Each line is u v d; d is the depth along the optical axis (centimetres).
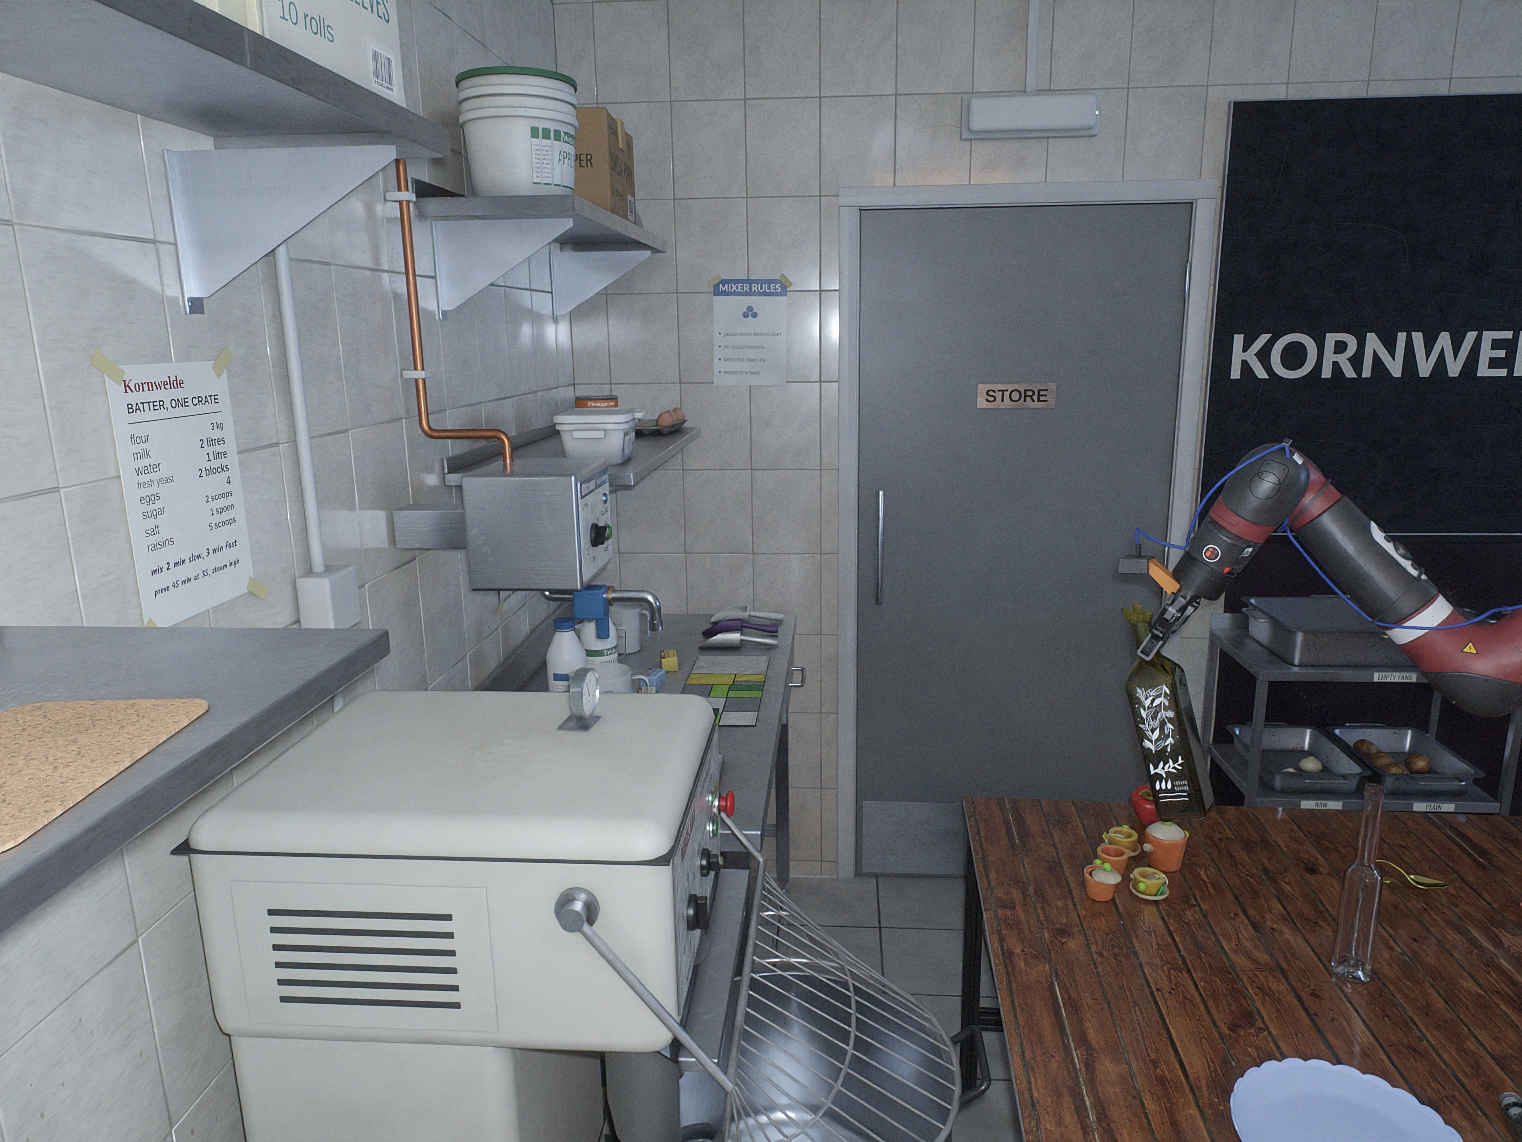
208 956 112.6
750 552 298.9
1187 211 269.4
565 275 268.6
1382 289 268.1
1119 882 182.0
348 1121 117.1
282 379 139.3
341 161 114.8
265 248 117.6
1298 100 259.3
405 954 109.8
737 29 266.9
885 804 314.3
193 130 119.3
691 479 295.2
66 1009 100.8
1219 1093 131.7
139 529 110.1
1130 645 297.4
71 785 57.4
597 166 211.9
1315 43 258.0
